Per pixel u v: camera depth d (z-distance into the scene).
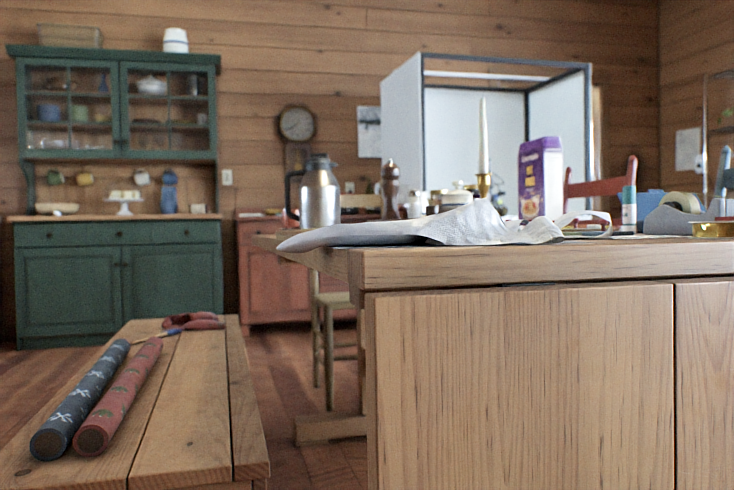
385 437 0.537
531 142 1.921
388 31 5.011
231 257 4.744
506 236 0.657
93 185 4.483
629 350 0.594
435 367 0.547
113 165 4.512
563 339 0.577
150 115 4.567
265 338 4.293
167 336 1.856
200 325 1.948
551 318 0.573
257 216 4.297
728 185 1.942
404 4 5.034
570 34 5.405
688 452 0.613
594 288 0.584
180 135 4.621
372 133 4.980
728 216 0.889
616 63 5.522
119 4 4.511
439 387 0.548
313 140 4.877
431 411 0.547
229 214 4.733
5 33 4.336
